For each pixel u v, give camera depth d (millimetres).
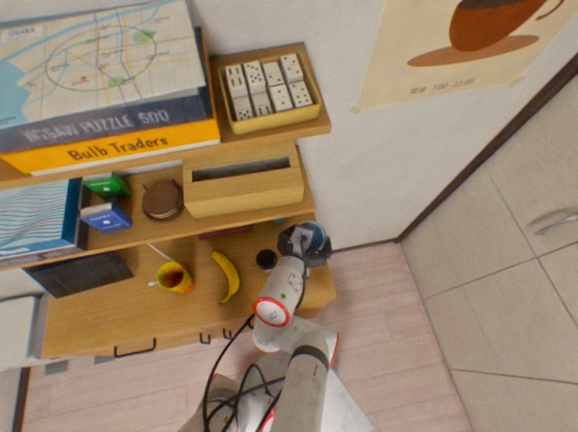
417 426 1476
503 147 965
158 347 1350
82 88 359
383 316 1687
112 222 669
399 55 602
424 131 861
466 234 1219
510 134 925
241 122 421
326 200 1151
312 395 499
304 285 651
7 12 413
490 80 721
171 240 1054
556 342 912
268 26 498
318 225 820
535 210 896
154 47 386
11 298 1454
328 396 866
